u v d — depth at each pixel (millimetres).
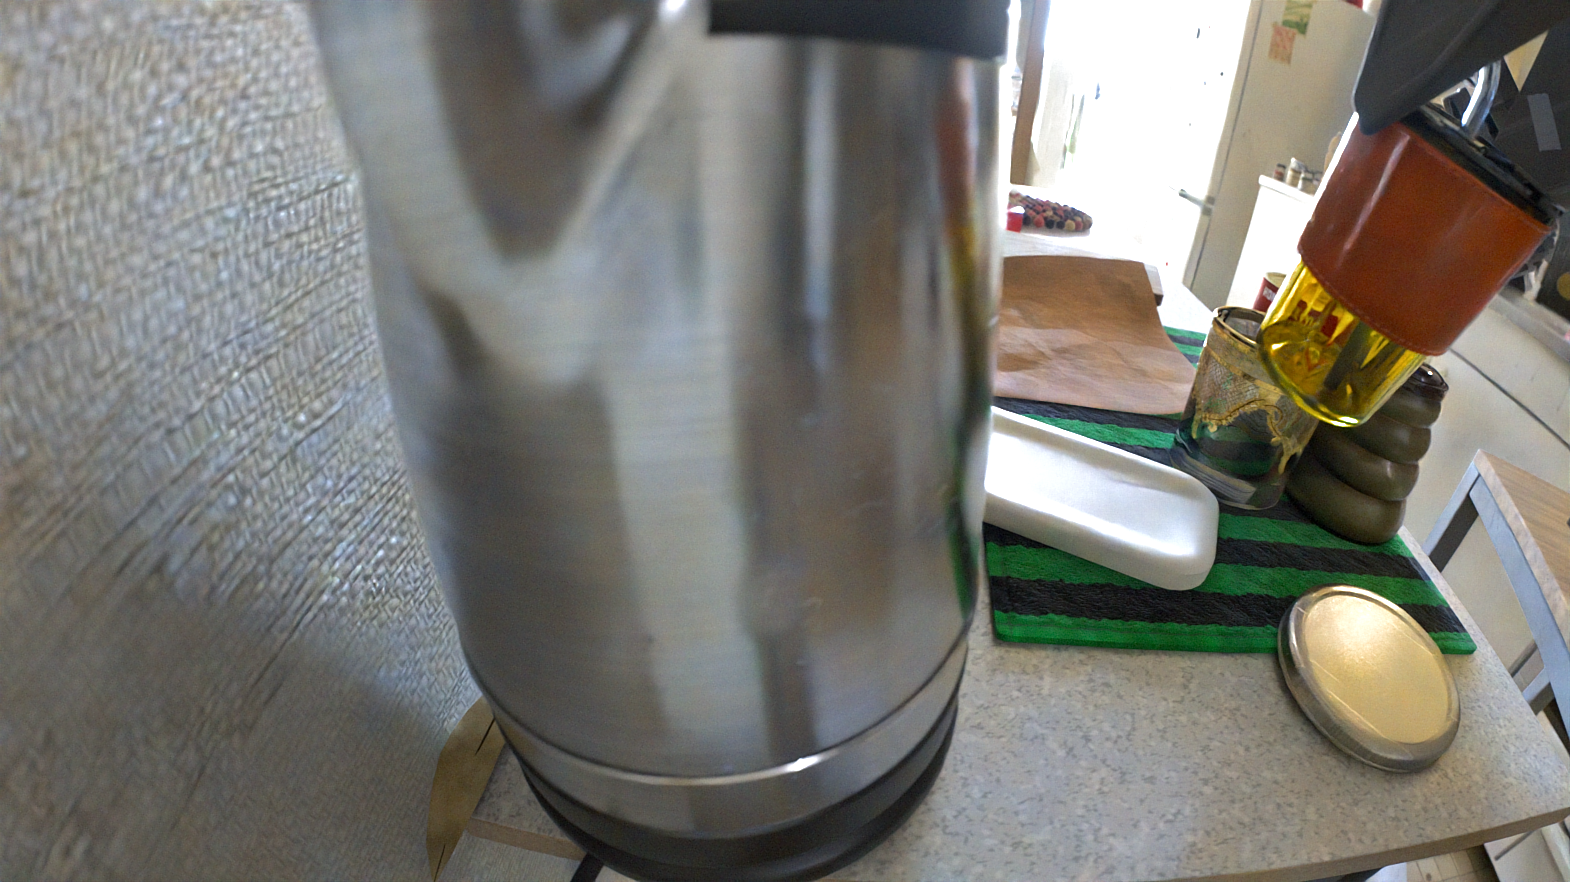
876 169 80
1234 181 2115
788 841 153
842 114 73
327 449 125
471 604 110
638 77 61
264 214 90
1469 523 522
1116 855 191
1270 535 333
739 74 64
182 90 57
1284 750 227
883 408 101
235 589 97
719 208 72
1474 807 203
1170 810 205
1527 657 859
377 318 88
